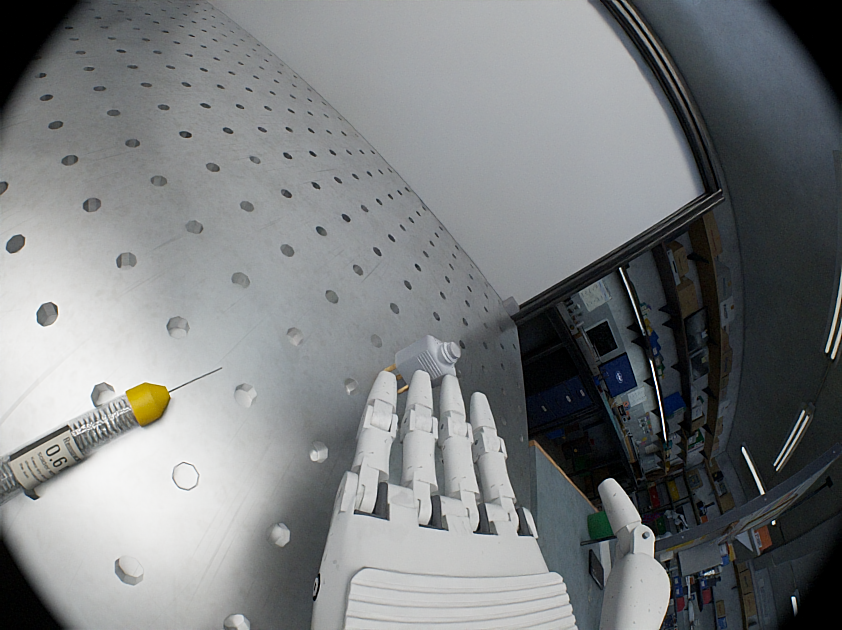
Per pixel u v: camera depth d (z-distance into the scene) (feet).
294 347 0.502
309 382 0.492
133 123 0.307
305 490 0.374
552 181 1.398
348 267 0.756
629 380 7.398
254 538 0.268
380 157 1.495
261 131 0.732
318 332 0.568
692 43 1.813
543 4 0.750
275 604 0.221
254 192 0.583
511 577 0.176
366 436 0.318
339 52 1.127
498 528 0.249
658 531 8.796
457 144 1.400
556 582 0.180
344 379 0.563
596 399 6.124
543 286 1.805
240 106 0.674
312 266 0.644
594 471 10.856
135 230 0.299
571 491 1.592
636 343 7.043
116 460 0.175
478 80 1.144
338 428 0.490
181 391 0.296
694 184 1.083
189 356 0.328
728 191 3.860
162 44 0.388
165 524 0.186
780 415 3.758
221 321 0.398
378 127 1.414
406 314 0.873
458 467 0.336
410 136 1.420
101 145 0.235
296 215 0.678
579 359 5.446
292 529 0.319
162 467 0.224
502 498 0.311
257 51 0.967
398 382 0.690
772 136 1.527
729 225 4.310
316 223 0.732
